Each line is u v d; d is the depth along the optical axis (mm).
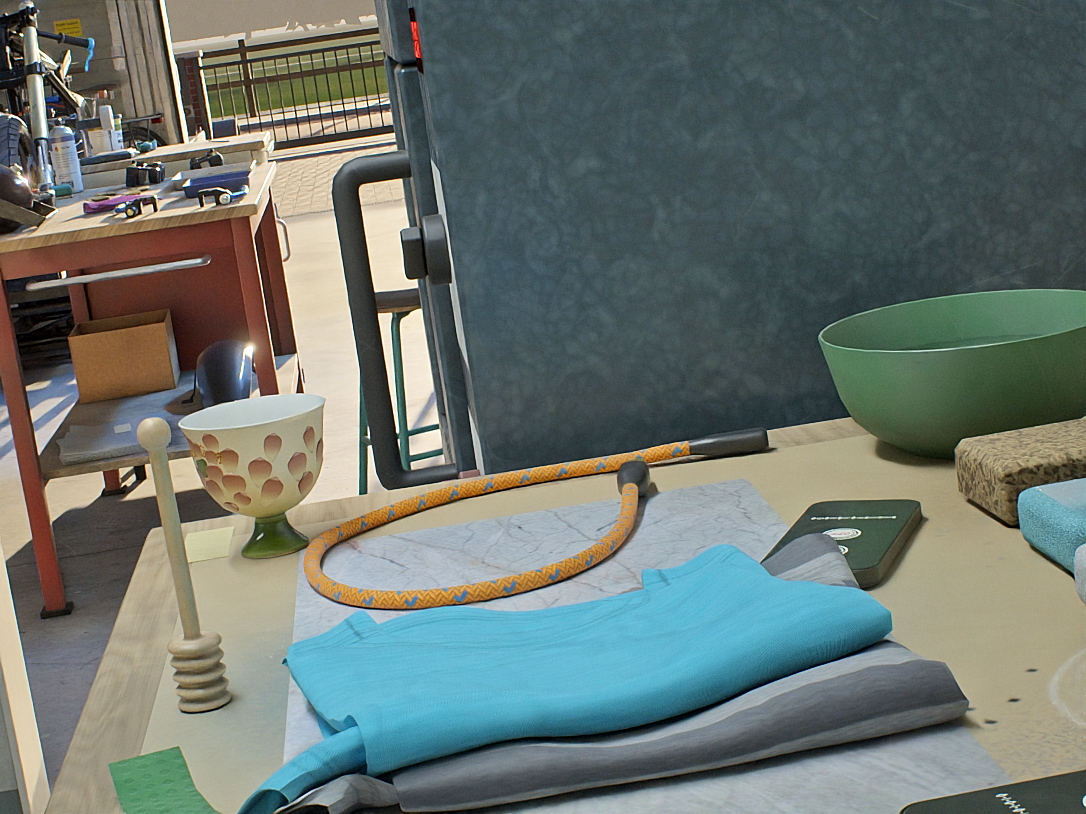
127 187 5300
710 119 1119
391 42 1261
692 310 1137
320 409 975
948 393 942
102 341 5166
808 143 1126
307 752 638
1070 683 674
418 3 1097
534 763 631
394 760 635
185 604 768
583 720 644
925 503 912
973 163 1136
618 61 1109
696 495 979
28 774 3023
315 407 969
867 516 873
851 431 1068
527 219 1120
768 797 615
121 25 12199
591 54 1107
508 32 1101
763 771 635
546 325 1131
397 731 632
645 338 1137
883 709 640
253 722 751
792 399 1151
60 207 4933
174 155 5473
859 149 1129
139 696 802
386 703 645
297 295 9030
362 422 4689
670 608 775
